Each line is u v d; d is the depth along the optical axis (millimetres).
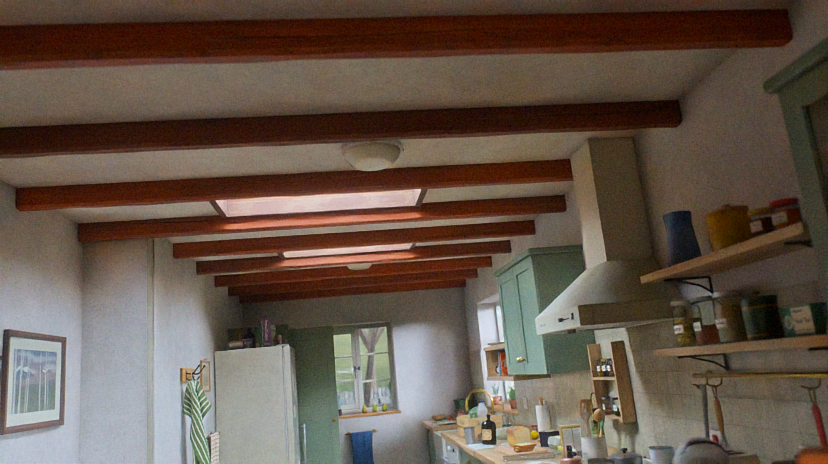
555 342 3537
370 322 7202
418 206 3790
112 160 2669
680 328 2358
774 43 1947
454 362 7185
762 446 2182
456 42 1793
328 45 1749
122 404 3464
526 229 4542
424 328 7232
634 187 2912
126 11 1651
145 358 3530
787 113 1531
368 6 1729
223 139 2336
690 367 2604
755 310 1906
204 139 2327
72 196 2915
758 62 2093
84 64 1698
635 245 2849
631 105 2552
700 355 2341
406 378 7085
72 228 3492
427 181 3119
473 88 2302
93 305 3563
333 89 2208
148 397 3510
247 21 1737
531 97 2426
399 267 5785
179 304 4323
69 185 2924
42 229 3133
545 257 3642
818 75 1427
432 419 7017
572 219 3825
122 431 3433
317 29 1755
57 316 3236
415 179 3114
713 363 2440
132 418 3453
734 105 2231
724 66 2272
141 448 3424
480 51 1824
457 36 1797
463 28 1805
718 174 2352
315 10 1725
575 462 3072
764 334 1884
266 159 2832
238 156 2762
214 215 3659
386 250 5067
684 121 2552
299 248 4337
